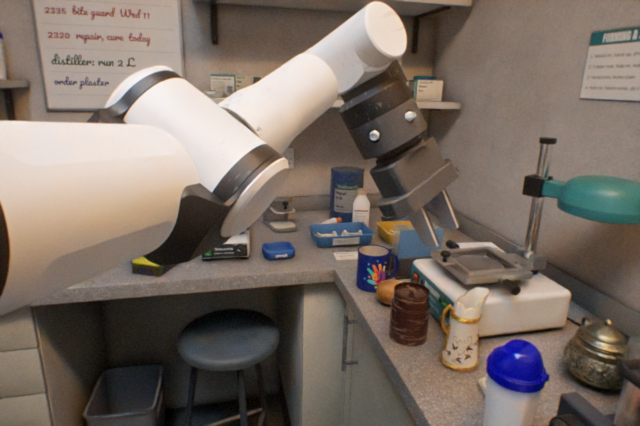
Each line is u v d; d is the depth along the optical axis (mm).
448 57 1643
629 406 569
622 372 530
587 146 1036
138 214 239
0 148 176
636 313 915
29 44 1431
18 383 1161
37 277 185
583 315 1018
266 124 381
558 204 888
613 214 795
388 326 951
